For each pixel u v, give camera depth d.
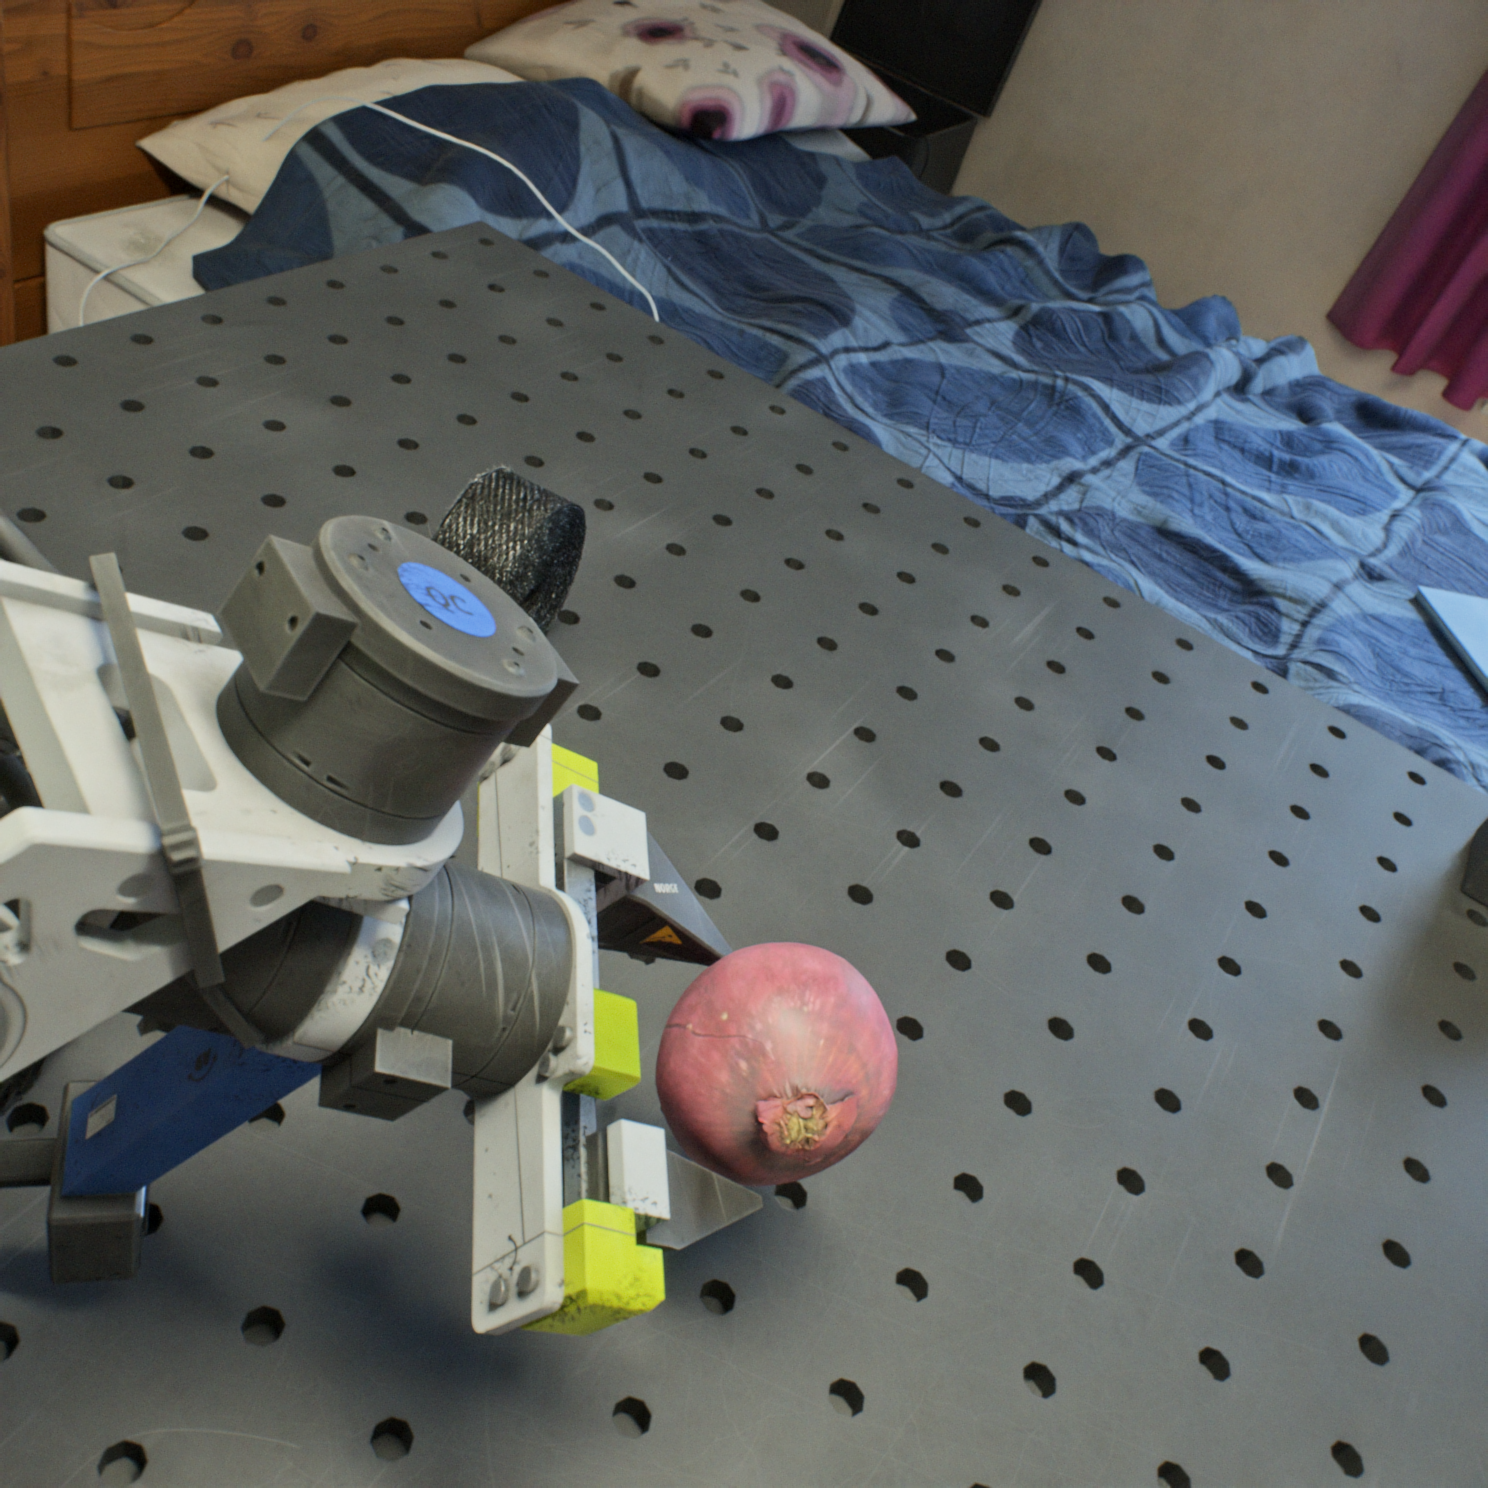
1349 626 1.592
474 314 0.950
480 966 0.332
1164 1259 0.541
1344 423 2.141
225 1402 0.411
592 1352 0.452
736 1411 0.451
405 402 0.843
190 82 1.634
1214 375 2.011
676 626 0.754
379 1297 0.446
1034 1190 0.548
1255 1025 0.652
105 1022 0.489
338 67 1.818
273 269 1.501
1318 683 1.479
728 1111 0.397
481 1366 0.439
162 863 0.241
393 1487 0.407
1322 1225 0.575
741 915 0.611
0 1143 0.396
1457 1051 0.678
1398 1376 0.532
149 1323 0.421
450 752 0.284
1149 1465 0.477
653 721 0.690
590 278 1.667
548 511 0.624
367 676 0.271
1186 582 1.607
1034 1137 0.567
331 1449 0.409
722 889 0.620
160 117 1.632
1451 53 2.621
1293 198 2.863
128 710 0.314
